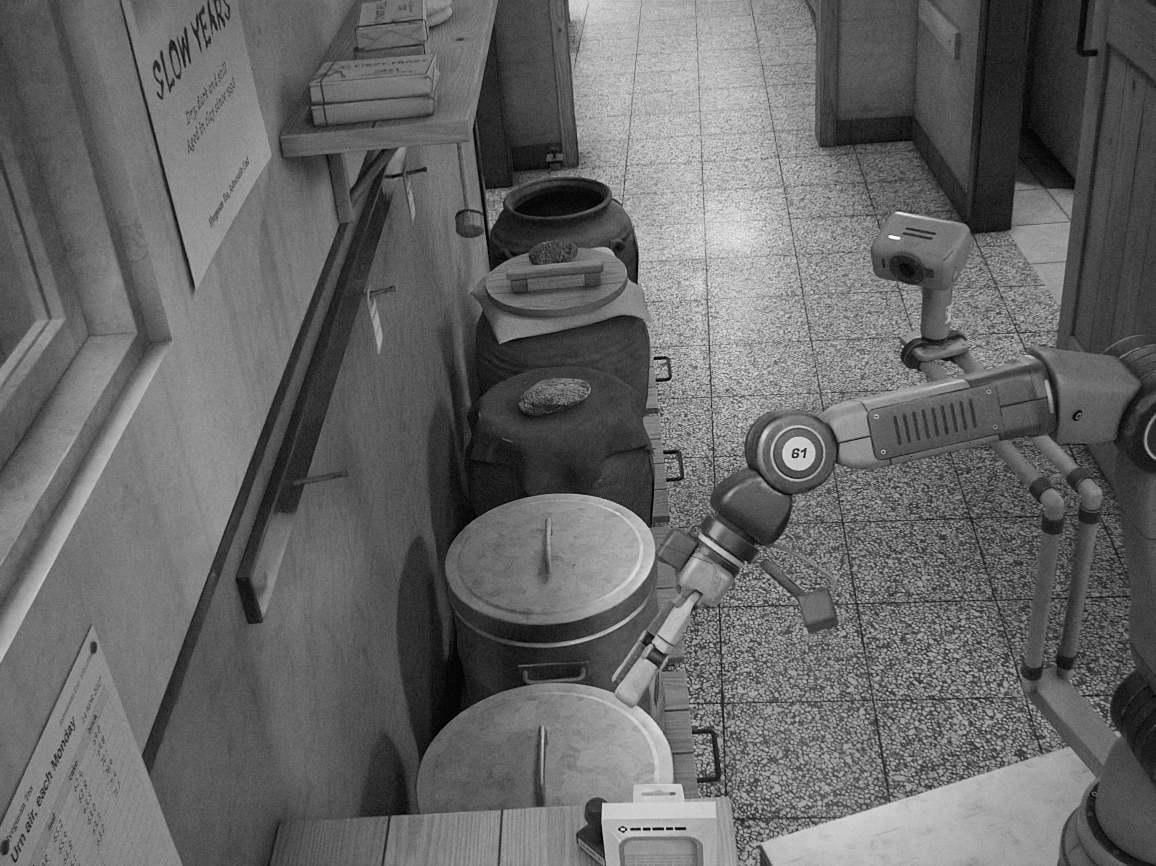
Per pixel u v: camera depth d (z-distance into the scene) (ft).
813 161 16.655
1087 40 14.471
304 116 5.450
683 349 12.805
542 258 9.642
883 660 8.913
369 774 6.122
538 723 5.977
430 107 5.276
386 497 7.034
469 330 11.318
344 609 5.858
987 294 13.237
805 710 8.583
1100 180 10.106
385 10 5.755
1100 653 8.775
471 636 6.888
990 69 13.494
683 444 11.385
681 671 8.421
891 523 10.189
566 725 5.951
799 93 18.927
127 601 3.392
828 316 13.124
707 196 15.976
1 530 2.970
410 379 8.074
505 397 8.475
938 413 3.067
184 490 3.889
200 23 4.313
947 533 10.022
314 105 5.270
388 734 6.633
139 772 3.365
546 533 6.979
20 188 3.423
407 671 7.286
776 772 8.155
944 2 14.860
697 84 19.654
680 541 3.115
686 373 12.409
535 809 4.531
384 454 7.062
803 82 19.332
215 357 4.272
